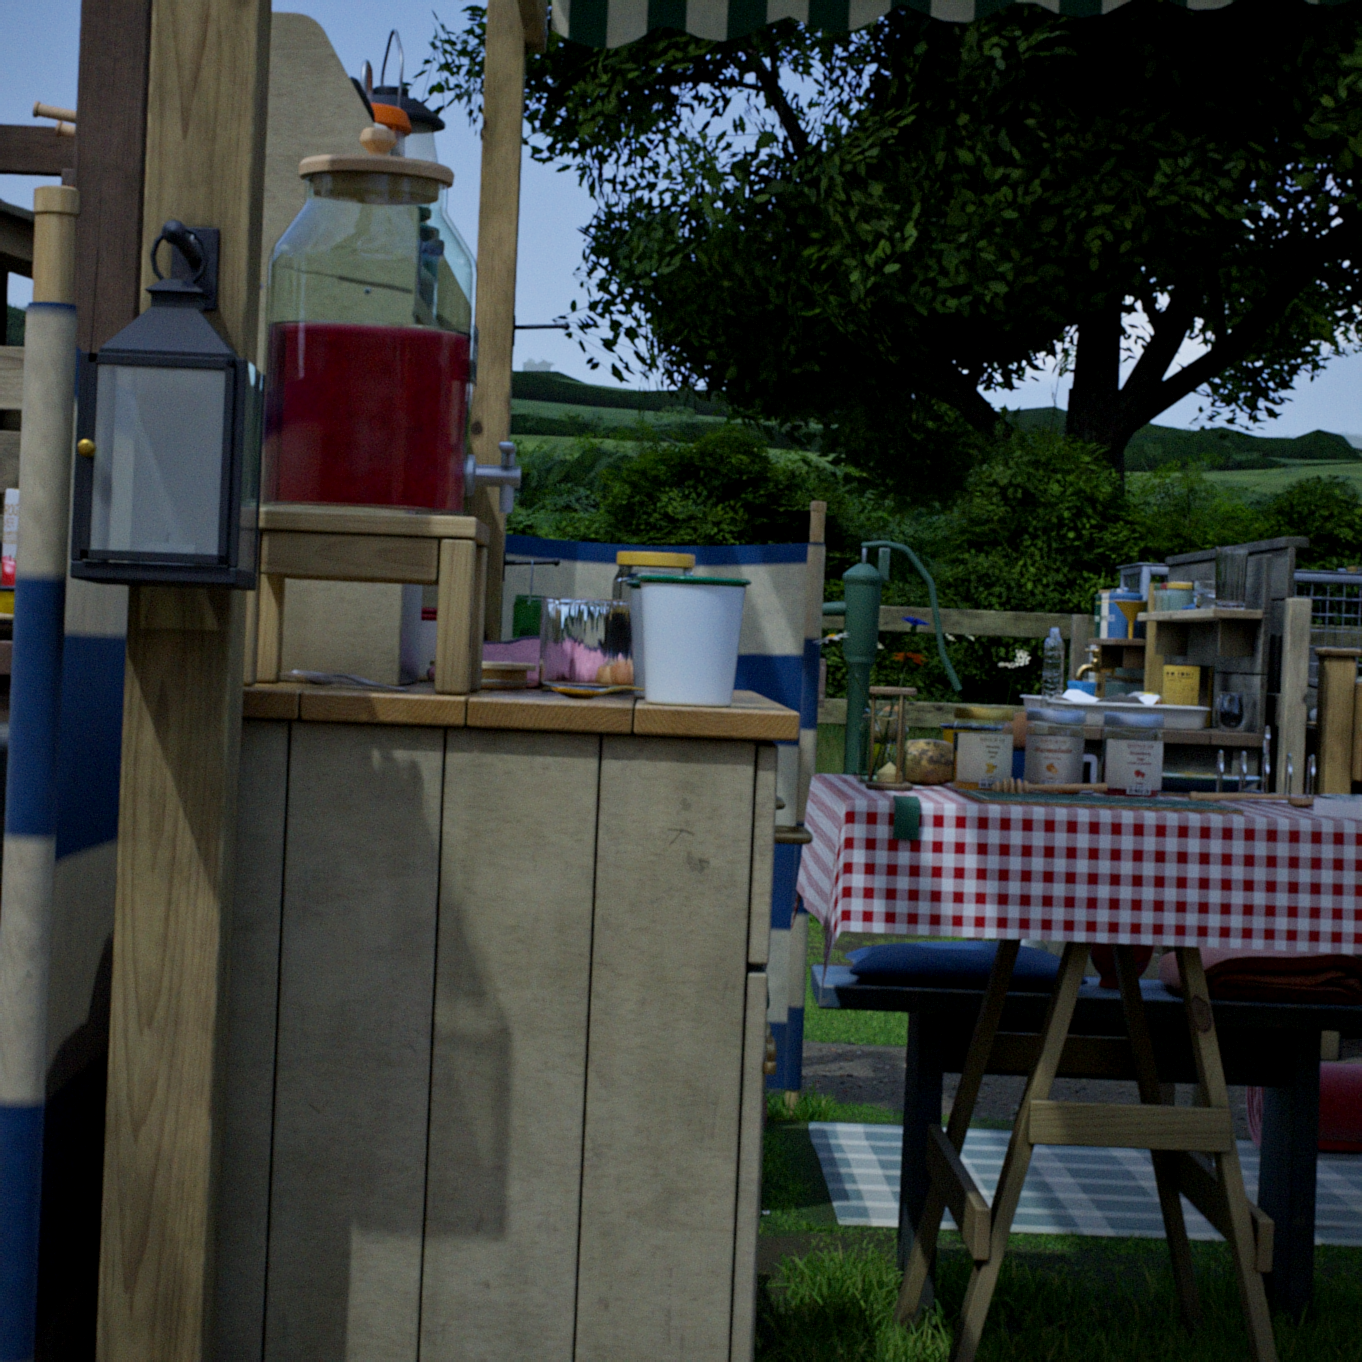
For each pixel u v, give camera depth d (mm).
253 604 2463
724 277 25757
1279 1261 4566
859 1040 7612
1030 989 4547
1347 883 3667
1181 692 8061
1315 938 3661
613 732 2409
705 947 2422
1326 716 7675
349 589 2737
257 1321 2422
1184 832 3672
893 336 28478
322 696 2406
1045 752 4031
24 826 2230
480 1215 2423
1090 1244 5110
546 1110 2422
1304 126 22335
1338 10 24141
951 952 4557
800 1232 5103
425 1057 2421
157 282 2202
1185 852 3671
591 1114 2423
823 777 4295
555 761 2420
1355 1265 5030
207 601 2289
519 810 2420
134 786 2290
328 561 2466
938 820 3670
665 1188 2424
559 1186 2423
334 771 2418
